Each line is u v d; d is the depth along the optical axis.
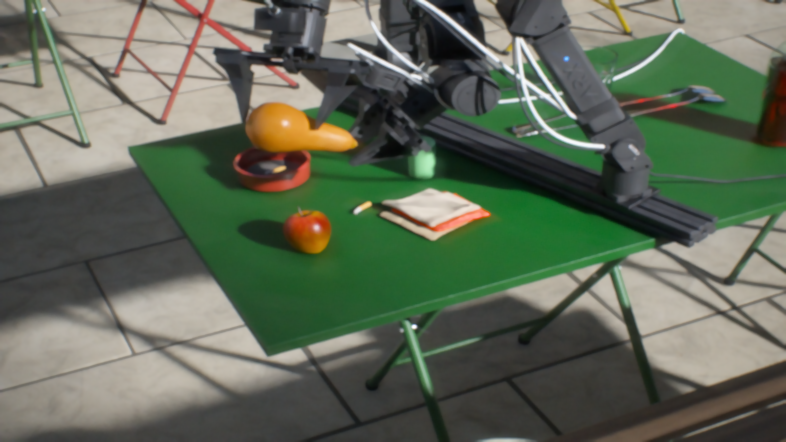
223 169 1.776
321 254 1.568
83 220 2.887
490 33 3.838
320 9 1.333
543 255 1.553
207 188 1.728
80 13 4.081
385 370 2.173
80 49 3.807
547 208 1.655
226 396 2.302
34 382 2.356
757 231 2.766
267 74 3.605
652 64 2.064
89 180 3.059
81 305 2.577
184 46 3.809
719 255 2.683
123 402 2.294
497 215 1.642
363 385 2.319
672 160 1.765
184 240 2.796
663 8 3.986
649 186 1.635
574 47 1.437
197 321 2.516
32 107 3.445
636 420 1.612
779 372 1.692
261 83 3.551
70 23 4.003
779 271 2.622
